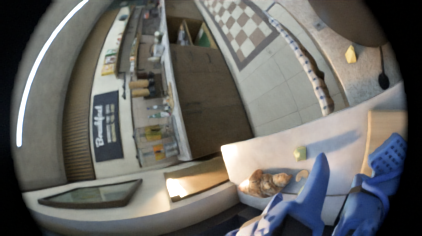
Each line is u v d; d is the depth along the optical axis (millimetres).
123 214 218
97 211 205
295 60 789
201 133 1127
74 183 725
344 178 81
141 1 2180
